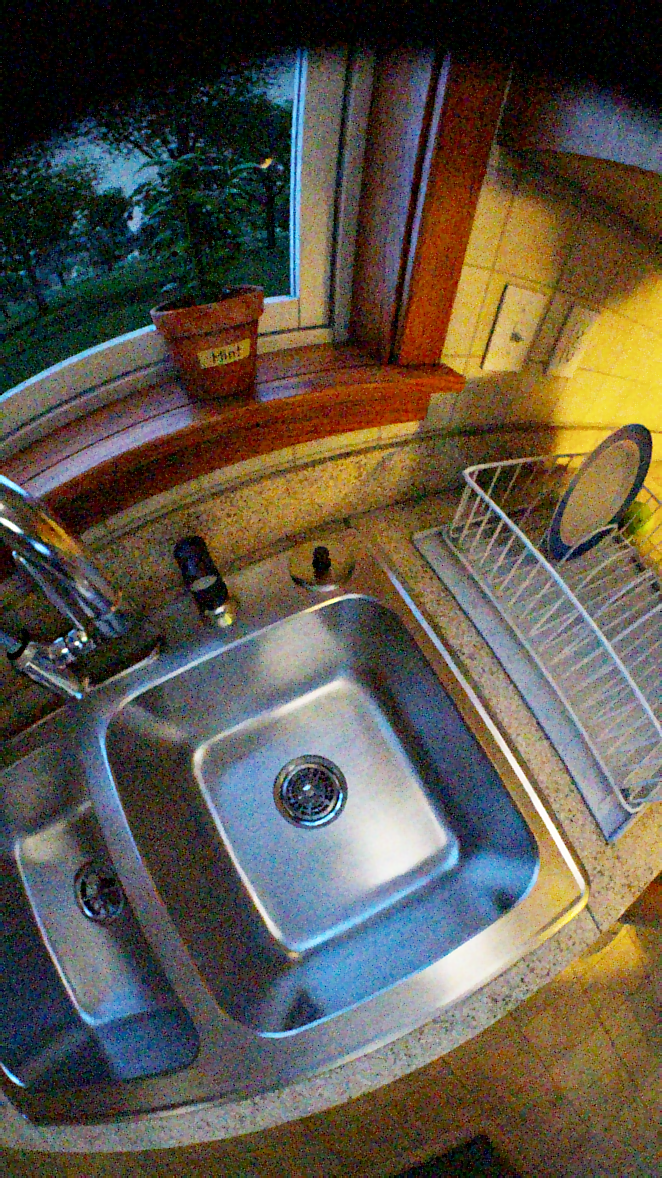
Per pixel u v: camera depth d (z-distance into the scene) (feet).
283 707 1.804
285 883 1.521
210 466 0.955
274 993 1.049
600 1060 2.854
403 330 0.786
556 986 3.309
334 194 0.440
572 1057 2.899
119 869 0.916
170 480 0.915
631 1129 2.227
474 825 1.495
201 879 1.233
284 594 1.318
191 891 1.109
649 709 0.859
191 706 1.399
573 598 0.960
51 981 1.055
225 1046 0.752
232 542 1.275
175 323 0.501
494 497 1.668
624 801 1.084
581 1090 2.665
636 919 2.532
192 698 1.356
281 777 1.690
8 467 0.644
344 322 0.915
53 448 0.673
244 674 1.427
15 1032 0.659
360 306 0.823
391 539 1.476
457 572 1.423
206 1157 1.931
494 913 1.030
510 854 1.240
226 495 1.072
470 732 1.212
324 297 0.809
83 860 1.404
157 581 1.216
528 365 1.084
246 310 0.546
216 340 0.586
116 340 0.627
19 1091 0.441
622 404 1.502
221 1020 0.787
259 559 1.376
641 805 1.084
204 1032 0.761
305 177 0.359
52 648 0.871
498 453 1.523
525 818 1.116
